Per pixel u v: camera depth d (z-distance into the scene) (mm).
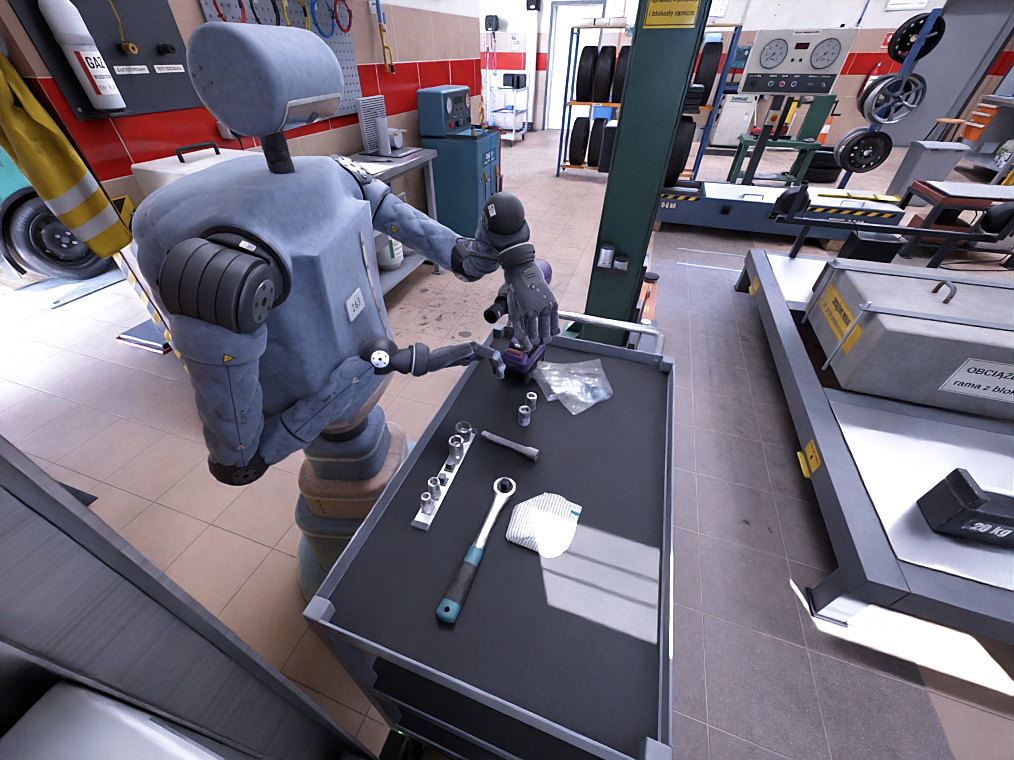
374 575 613
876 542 1223
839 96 7304
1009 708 1164
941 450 1496
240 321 500
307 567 1274
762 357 2455
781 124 4884
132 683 291
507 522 682
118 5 1418
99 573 254
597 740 470
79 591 245
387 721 959
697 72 5009
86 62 1308
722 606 1360
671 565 597
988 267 3464
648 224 1803
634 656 534
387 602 584
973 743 1105
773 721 1132
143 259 567
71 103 1358
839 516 1313
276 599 1369
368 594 592
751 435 1960
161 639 305
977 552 1196
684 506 1653
